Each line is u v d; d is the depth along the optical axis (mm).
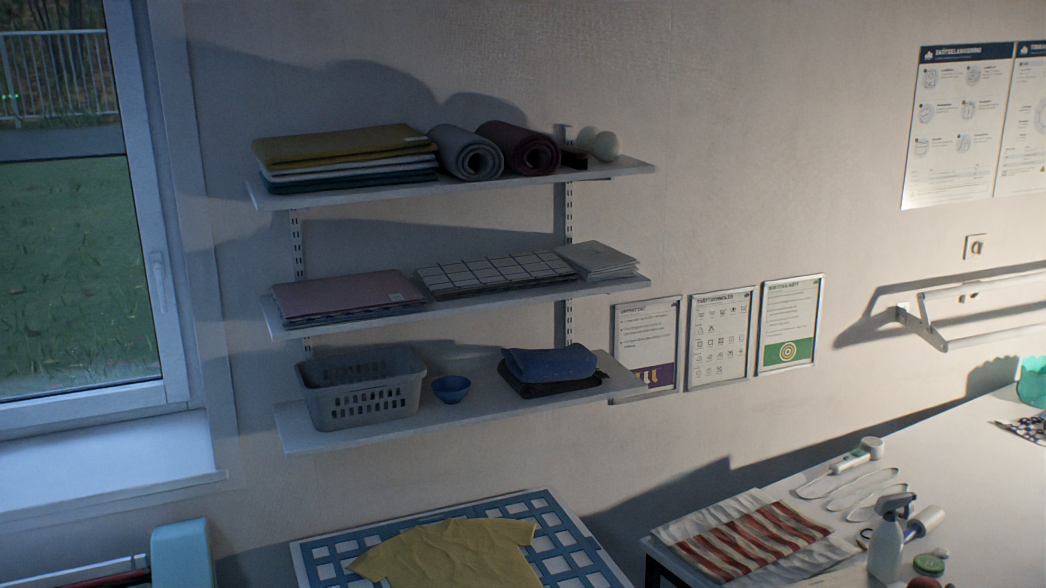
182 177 1981
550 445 2564
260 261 2112
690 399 2696
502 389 2268
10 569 2119
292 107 2034
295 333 1904
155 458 2271
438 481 2467
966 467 2619
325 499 2360
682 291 2567
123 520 2181
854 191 2681
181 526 2092
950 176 2794
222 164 2016
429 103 2143
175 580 1935
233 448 2212
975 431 2826
